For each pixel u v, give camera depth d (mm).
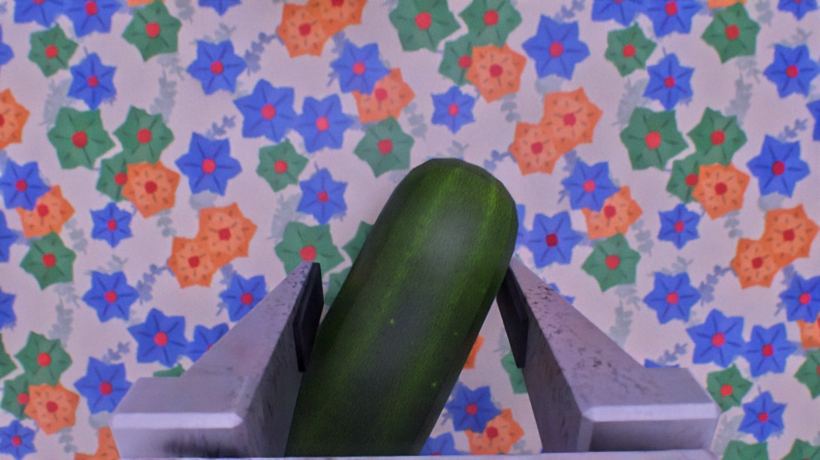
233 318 171
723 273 170
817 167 167
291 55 165
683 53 165
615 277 170
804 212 168
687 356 172
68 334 172
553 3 164
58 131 167
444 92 166
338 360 132
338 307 139
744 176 168
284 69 165
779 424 174
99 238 169
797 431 174
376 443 129
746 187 168
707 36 164
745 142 167
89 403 173
